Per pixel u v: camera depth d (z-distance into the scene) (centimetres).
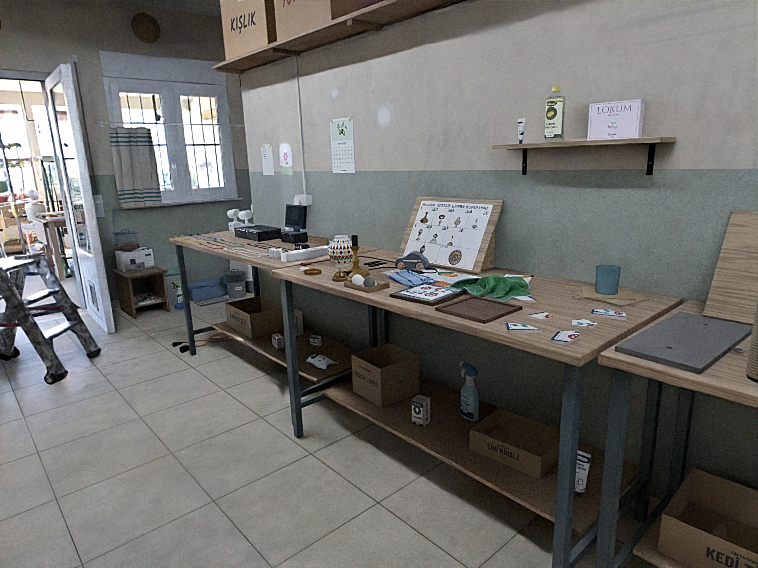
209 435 254.6
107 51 451.1
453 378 253.9
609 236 181.1
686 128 156.6
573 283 189.1
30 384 322.3
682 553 141.0
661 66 158.6
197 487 213.9
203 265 542.4
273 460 231.5
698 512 160.5
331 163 296.7
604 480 131.8
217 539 183.9
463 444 203.6
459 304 165.3
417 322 266.3
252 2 300.4
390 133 255.0
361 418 266.3
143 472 225.7
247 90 353.9
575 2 174.7
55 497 210.5
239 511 198.3
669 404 176.2
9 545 184.3
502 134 206.4
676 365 113.0
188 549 179.6
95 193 462.6
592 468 185.3
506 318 151.5
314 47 286.7
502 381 230.6
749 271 142.7
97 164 459.9
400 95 245.0
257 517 194.6
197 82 507.7
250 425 263.0
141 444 248.5
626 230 176.2
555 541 141.3
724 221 153.7
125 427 265.2
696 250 160.9
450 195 233.1
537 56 188.8
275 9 288.0
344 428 257.0
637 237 173.8
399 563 170.3
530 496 171.4
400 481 213.4
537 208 200.7
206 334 405.7
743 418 159.8
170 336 403.9
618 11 165.0
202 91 513.2
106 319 409.7
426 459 228.3
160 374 331.0
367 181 275.4
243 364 342.9
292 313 234.7
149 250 473.9
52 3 418.7
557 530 140.1
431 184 240.7
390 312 281.5
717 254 156.7
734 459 163.9
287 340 237.8
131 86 469.2
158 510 200.4
